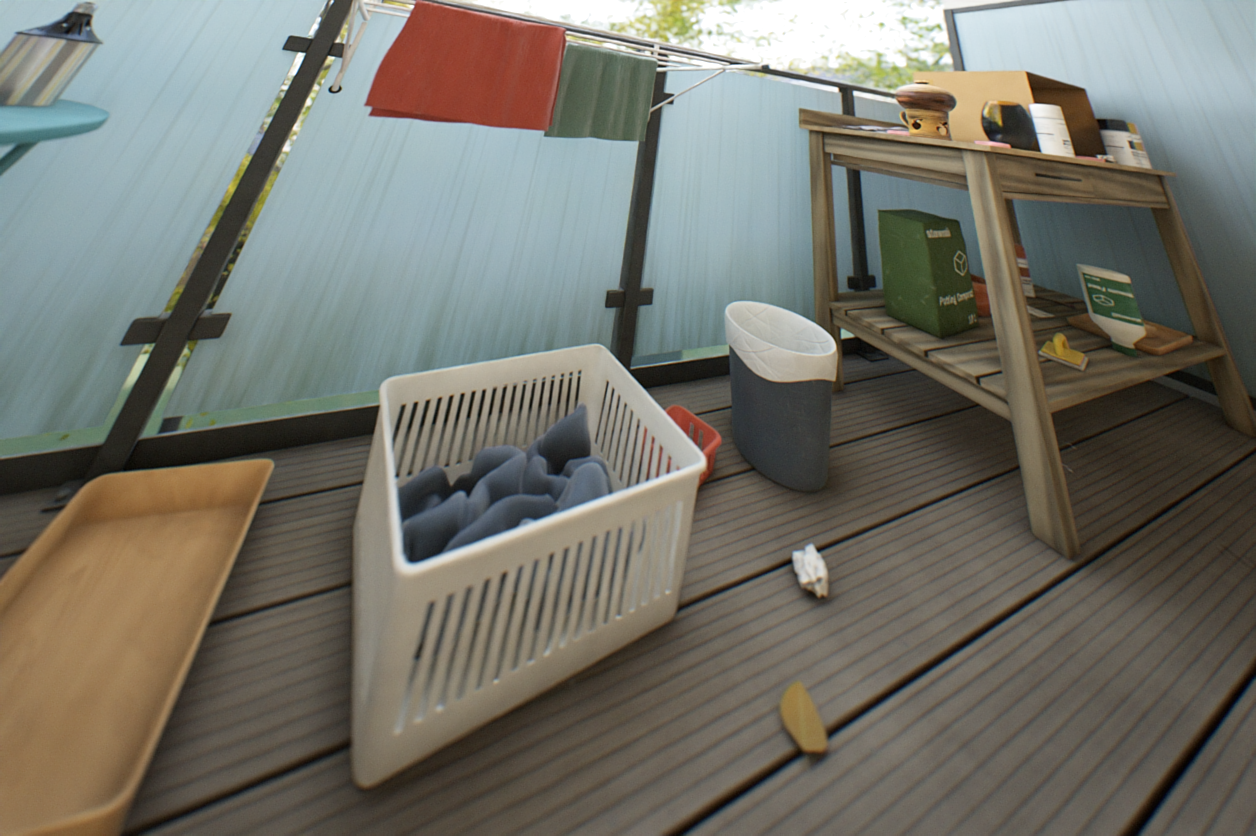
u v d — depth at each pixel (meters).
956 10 2.090
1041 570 0.645
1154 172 1.266
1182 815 0.414
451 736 0.400
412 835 0.349
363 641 0.440
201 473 0.585
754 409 0.795
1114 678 0.519
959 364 0.866
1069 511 0.700
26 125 0.430
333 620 0.479
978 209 0.912
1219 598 0.637
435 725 0.396
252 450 0.669
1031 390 0.760
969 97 1.485
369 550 0.502
